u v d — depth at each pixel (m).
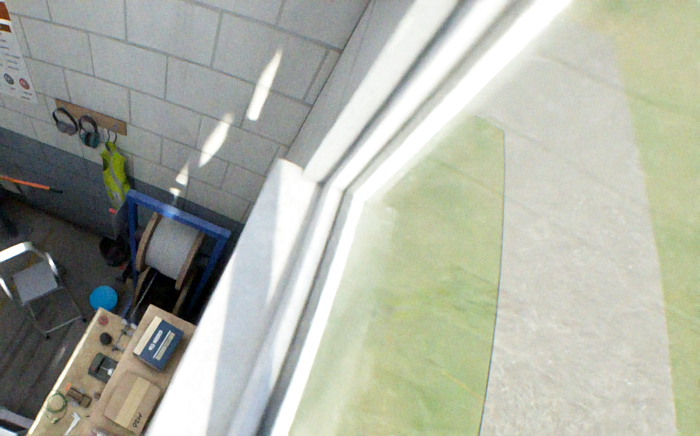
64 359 2.918
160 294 2.474
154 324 1.079
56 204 3.102
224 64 1.182
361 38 0.651
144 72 1.378
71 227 3.327
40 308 3.064
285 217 0.601
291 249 0.580
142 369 1.115
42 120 2.022
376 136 0.445
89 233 3.305
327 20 0.890
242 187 1.751
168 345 1.058
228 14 1.011
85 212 2.968
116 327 2.072
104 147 1.995
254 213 0.603
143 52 1.289
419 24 0.329
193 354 0.523
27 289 2.436
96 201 2.681
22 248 1.882
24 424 2.607
